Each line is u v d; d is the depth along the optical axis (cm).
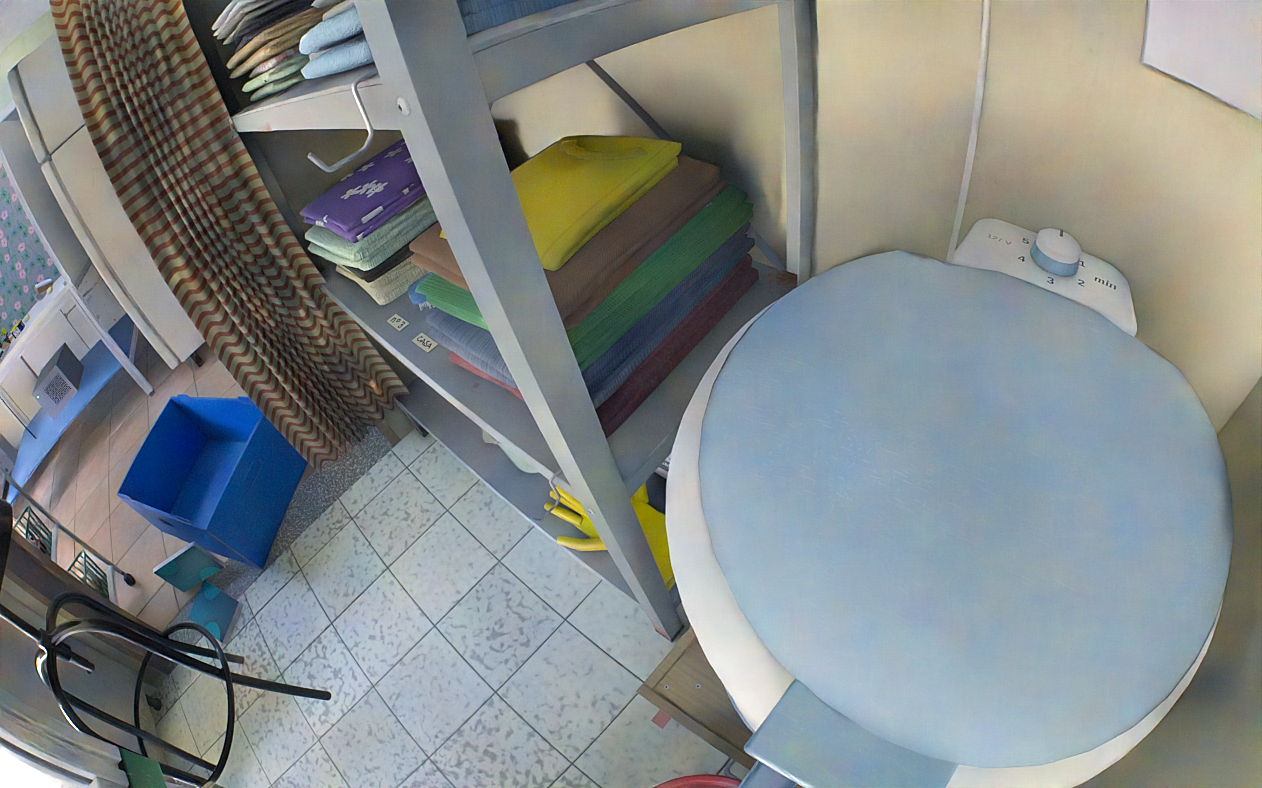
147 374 184.0
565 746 70.9
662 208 47.3
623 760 68.3
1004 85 34.6
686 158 52.5
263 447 106.7
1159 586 15.2
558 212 44.5
